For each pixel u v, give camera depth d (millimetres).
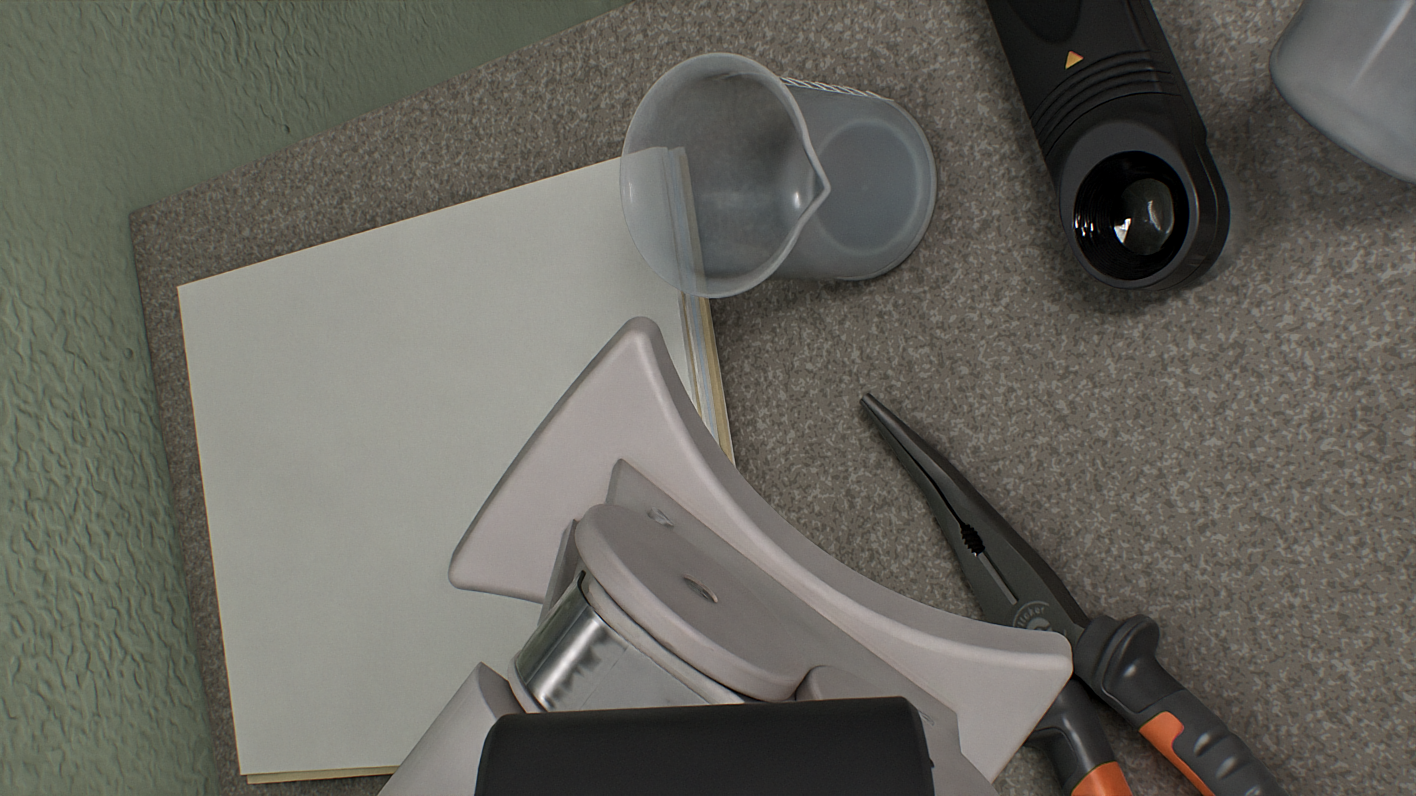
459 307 796
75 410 914
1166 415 640
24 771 860
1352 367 603
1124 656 628
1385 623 601
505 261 780
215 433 889
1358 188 599
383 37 1115
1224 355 627
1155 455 643
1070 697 646
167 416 941
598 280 752
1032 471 669
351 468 837
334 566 846
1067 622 647
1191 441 635
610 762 176
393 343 819
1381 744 603
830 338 715
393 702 829
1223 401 628
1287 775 621
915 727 179
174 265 933
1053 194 660
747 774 173
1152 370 642
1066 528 663
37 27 937
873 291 704
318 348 846
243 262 904
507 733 181
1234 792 605
